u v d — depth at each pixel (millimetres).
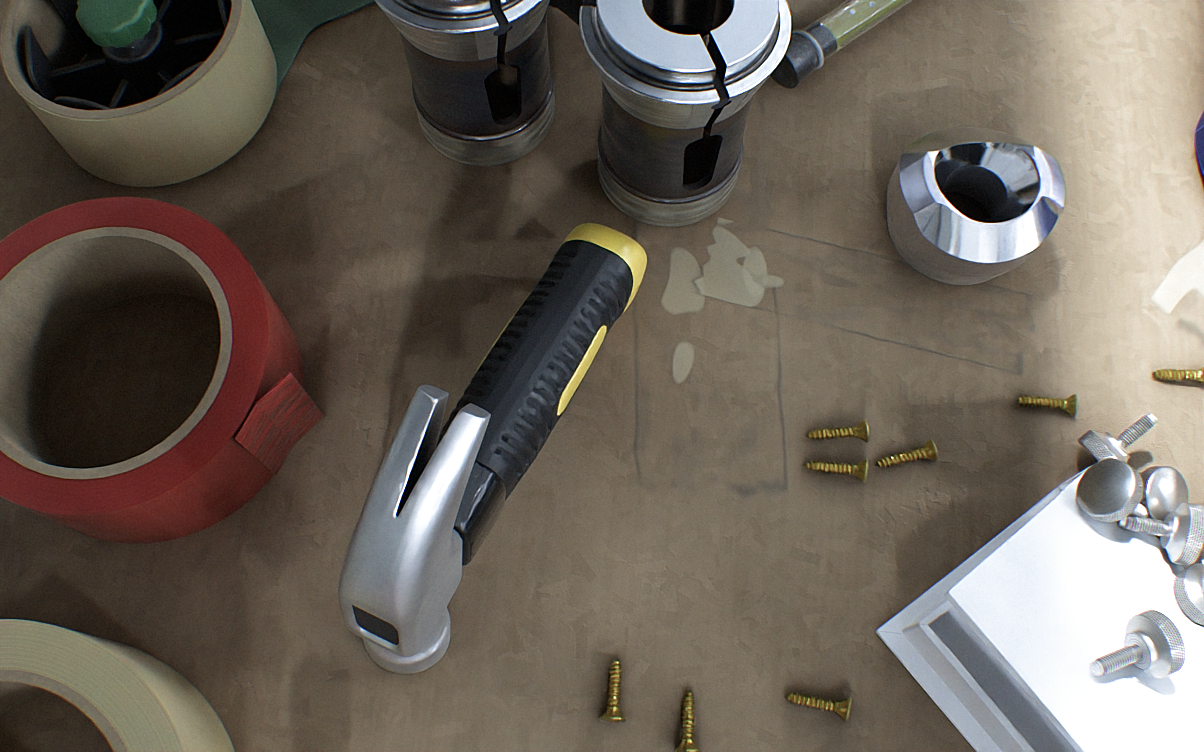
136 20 370
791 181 416
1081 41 437
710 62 314
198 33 430
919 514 376
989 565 317
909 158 380
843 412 387
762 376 391
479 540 324
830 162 418
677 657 361
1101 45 436
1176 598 333
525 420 330
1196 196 415
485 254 406
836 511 376
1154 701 310
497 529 374
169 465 332
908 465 381
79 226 357
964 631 358
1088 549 333
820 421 386
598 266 358
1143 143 422
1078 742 294
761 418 386
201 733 327
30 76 379
